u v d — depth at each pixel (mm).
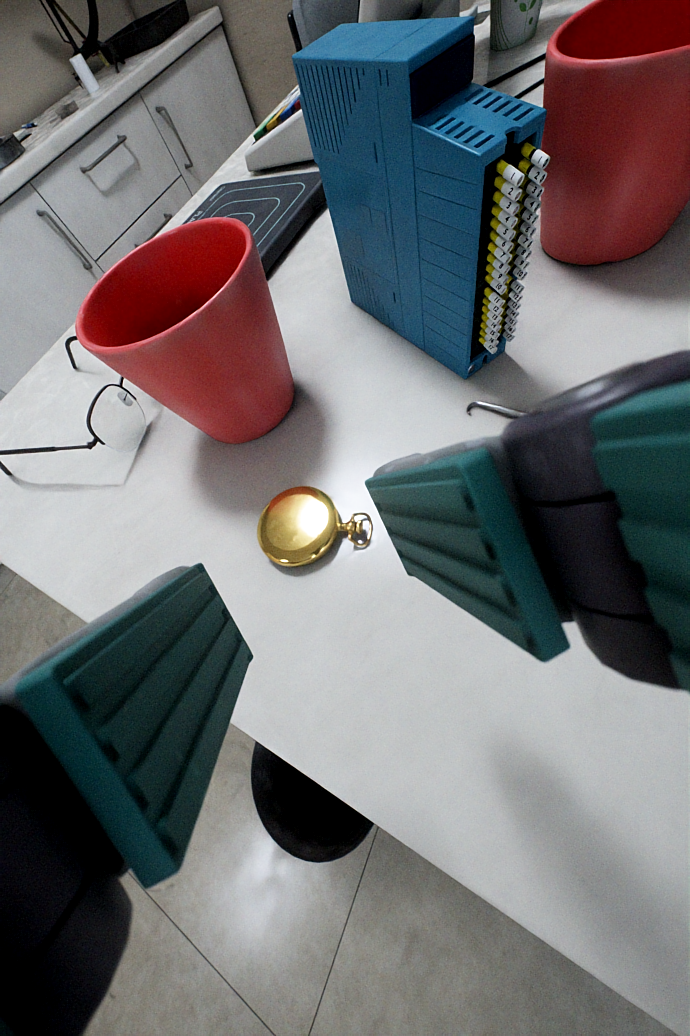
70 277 1181
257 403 218
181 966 822
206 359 174
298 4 886
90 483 275
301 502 199
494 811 129
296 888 828
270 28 1343
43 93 1312
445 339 212
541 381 205
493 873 122
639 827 118
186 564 216
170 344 160
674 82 153
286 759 155
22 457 317
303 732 157
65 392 348
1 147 983
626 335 204
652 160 178
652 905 110
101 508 259
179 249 212
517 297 180
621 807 121
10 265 1048
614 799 122
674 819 116
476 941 716
